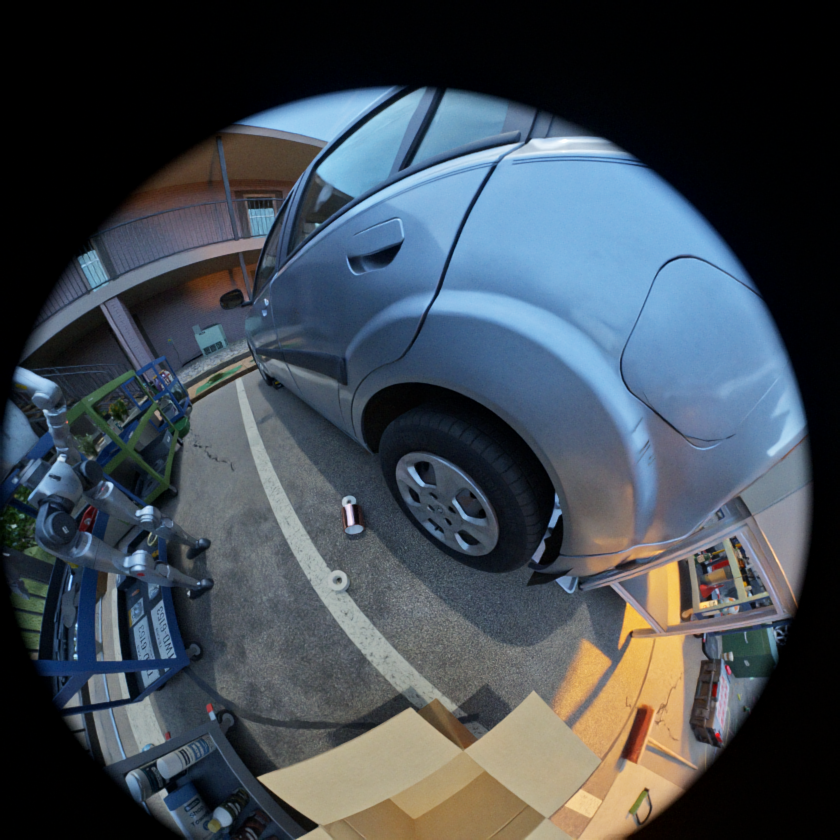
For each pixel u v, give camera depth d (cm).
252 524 79.2
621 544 17.5
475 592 69.4
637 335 6.4
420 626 61.6
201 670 35.7
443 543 71.1
